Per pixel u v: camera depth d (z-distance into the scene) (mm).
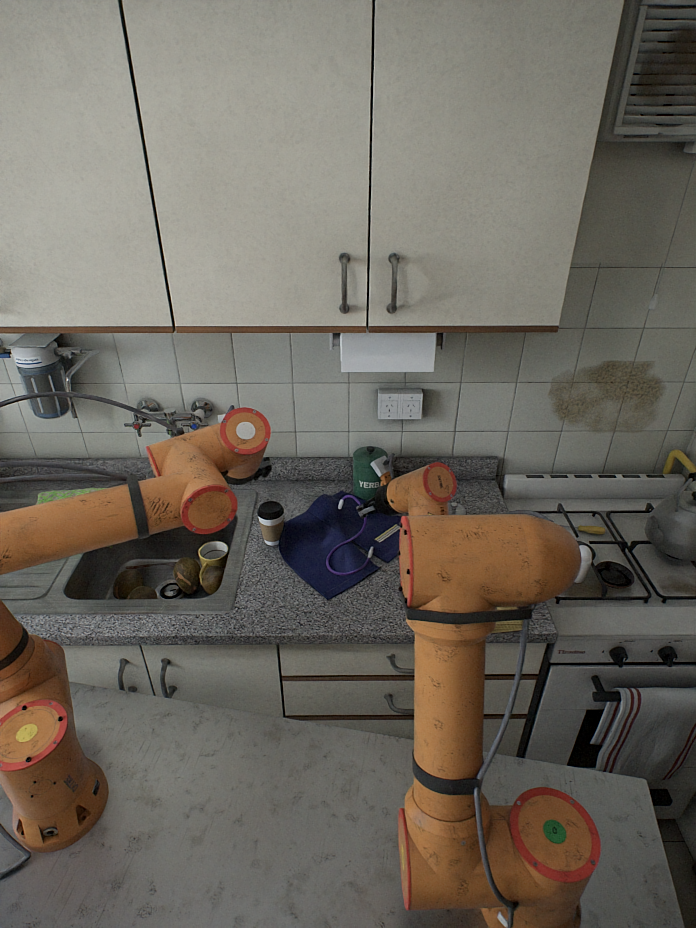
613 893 883
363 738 1097
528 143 984
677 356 1513
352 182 1014
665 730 1306
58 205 1030
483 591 678
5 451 1653
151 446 873
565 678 1320
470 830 729
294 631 1207
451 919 854
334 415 1599
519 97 948
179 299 1122
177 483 785
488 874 692
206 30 897
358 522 1514
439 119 964
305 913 861
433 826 733
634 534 1548
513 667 1298
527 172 1008
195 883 894
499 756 1067
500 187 1020
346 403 1579
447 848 725
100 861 919
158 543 1617
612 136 1184
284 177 1009
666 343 1494
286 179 1010
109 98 944
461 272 1099
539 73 931
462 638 683
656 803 1567
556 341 1489
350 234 1060
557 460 1684
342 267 1057
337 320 1147
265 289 1113
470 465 1665
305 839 947
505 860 741
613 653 1268
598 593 1362
